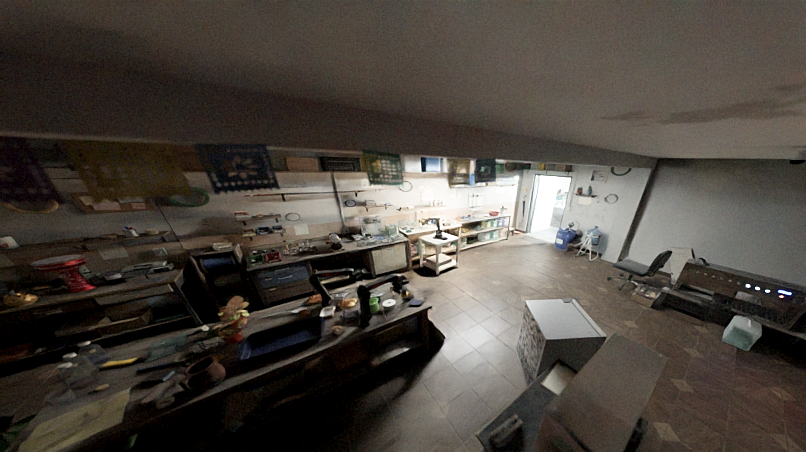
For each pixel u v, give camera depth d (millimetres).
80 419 1066
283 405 1563
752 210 3120
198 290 2782
